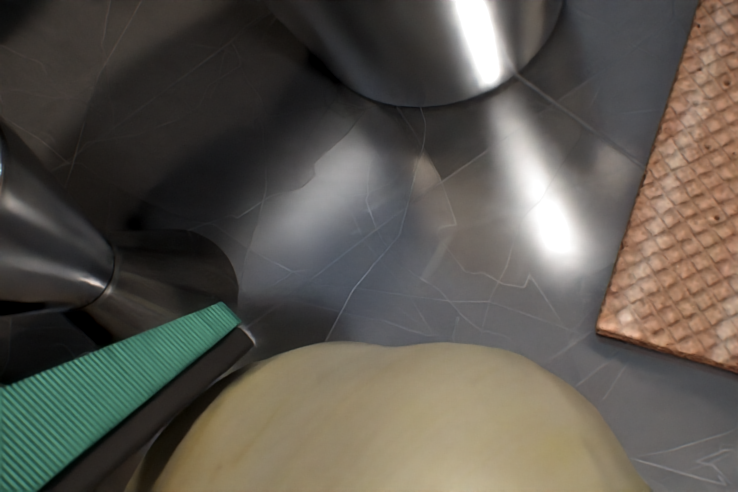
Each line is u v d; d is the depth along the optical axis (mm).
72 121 231
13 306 145
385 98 202
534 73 202
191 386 57
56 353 212
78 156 227
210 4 231
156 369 55
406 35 165
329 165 208
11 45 244
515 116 200
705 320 167
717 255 170
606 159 192
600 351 180
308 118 213
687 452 171
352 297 197
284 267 204
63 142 230
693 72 182
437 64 180
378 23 159
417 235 198
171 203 216
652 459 172
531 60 203
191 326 60
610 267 185
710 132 178
